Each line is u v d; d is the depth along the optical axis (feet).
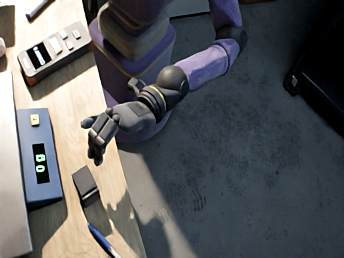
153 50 4.116
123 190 1.785
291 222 5.080
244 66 6.439
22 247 1.357
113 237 1.653
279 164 5.548
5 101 1.664
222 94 5.966
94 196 1.628
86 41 2.082
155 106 1.735
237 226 4.849
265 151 5.605
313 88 5.854
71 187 1.721
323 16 6.550
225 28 2.460
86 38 2.094
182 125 5.457
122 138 4.880
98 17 3.888
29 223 1.431
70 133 1.865
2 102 1.657
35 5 2.187
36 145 1.672
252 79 6.326
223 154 5.381
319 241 5.027
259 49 6.789
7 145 1.557
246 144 5.580
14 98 1.705
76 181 1.615
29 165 1.595
